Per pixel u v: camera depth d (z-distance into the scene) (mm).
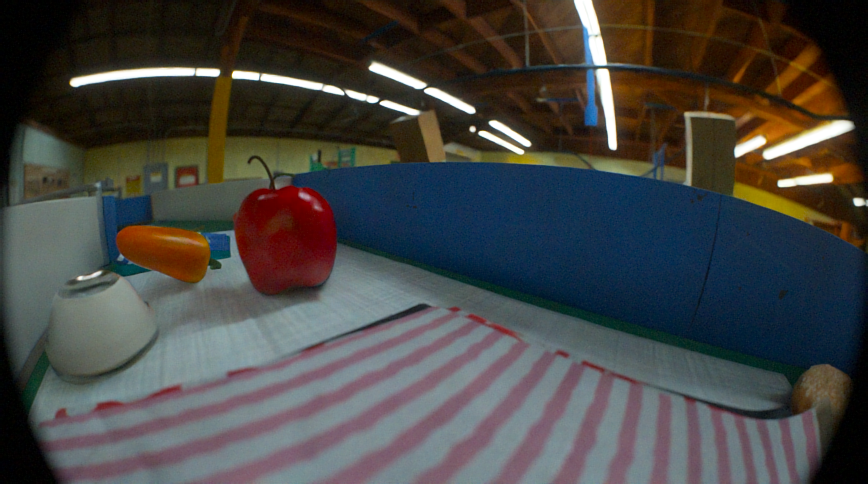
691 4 764
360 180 315
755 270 82
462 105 4104
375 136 7914
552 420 70
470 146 12585
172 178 3750
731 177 770
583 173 158
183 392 57
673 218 122
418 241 268
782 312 64
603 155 5658
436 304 168
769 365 63
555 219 178
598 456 53
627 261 148
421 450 61
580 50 2407
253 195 132
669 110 3087
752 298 84
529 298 189
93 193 119
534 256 193
